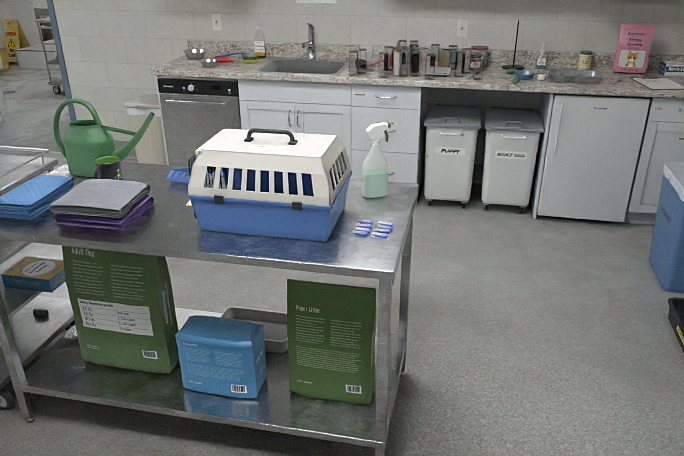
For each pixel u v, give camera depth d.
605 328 3.086
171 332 2.467
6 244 2.563
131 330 2.413
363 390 2.285
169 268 3.652
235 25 4.690
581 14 4.152
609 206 4.047
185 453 2.374
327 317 2.198
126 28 4.888
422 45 4.459
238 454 2.368
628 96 3.794
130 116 4.778
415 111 4.065
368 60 4.542
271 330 2.706
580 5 4.130
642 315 3.185
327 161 1.926
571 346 2.957
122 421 2.529
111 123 5.286
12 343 2.367
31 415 2.512
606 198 4.028
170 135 4.535
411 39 4.458
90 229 2.080
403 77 4.035
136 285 2.319
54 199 2.271
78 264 2.354
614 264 3.661
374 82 4.005
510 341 2.995
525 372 2.788
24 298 2.631
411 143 4.164
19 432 2.478
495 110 4.367
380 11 4.421
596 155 3.924
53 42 7.143
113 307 2.383
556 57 4.281
